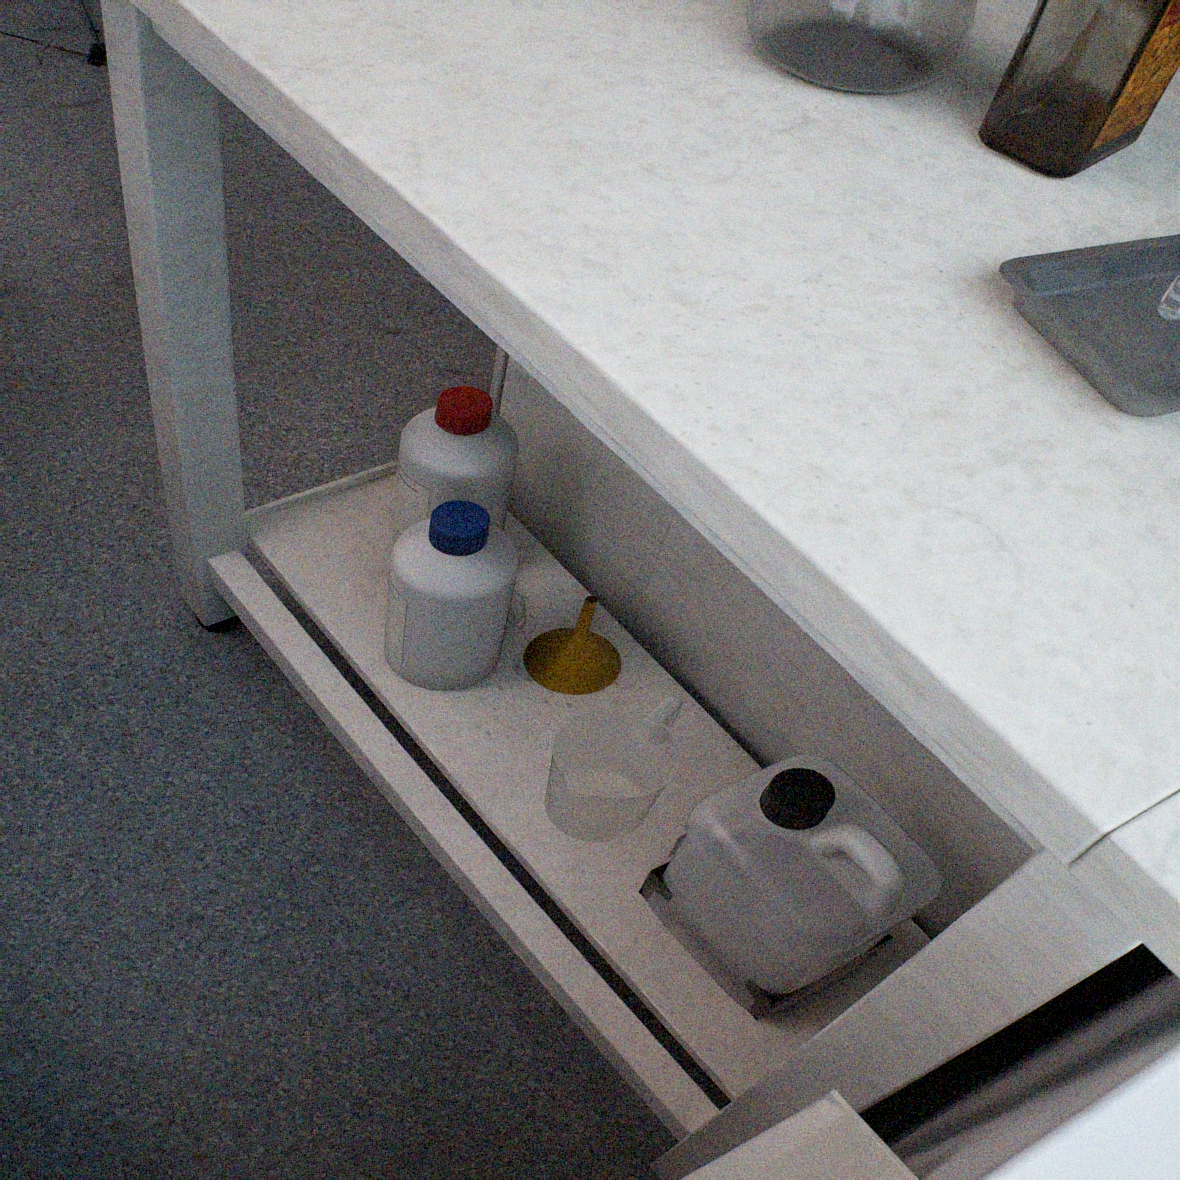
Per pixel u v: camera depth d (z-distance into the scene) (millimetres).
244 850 1280
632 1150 1147
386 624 1179
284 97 603
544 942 1096
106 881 1243
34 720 1337
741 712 1236
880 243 578
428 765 1361
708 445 490
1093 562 478
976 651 448
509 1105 1160
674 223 569
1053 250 592
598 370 511
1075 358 536
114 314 1702
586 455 1230
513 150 589
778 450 493
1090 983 1293
